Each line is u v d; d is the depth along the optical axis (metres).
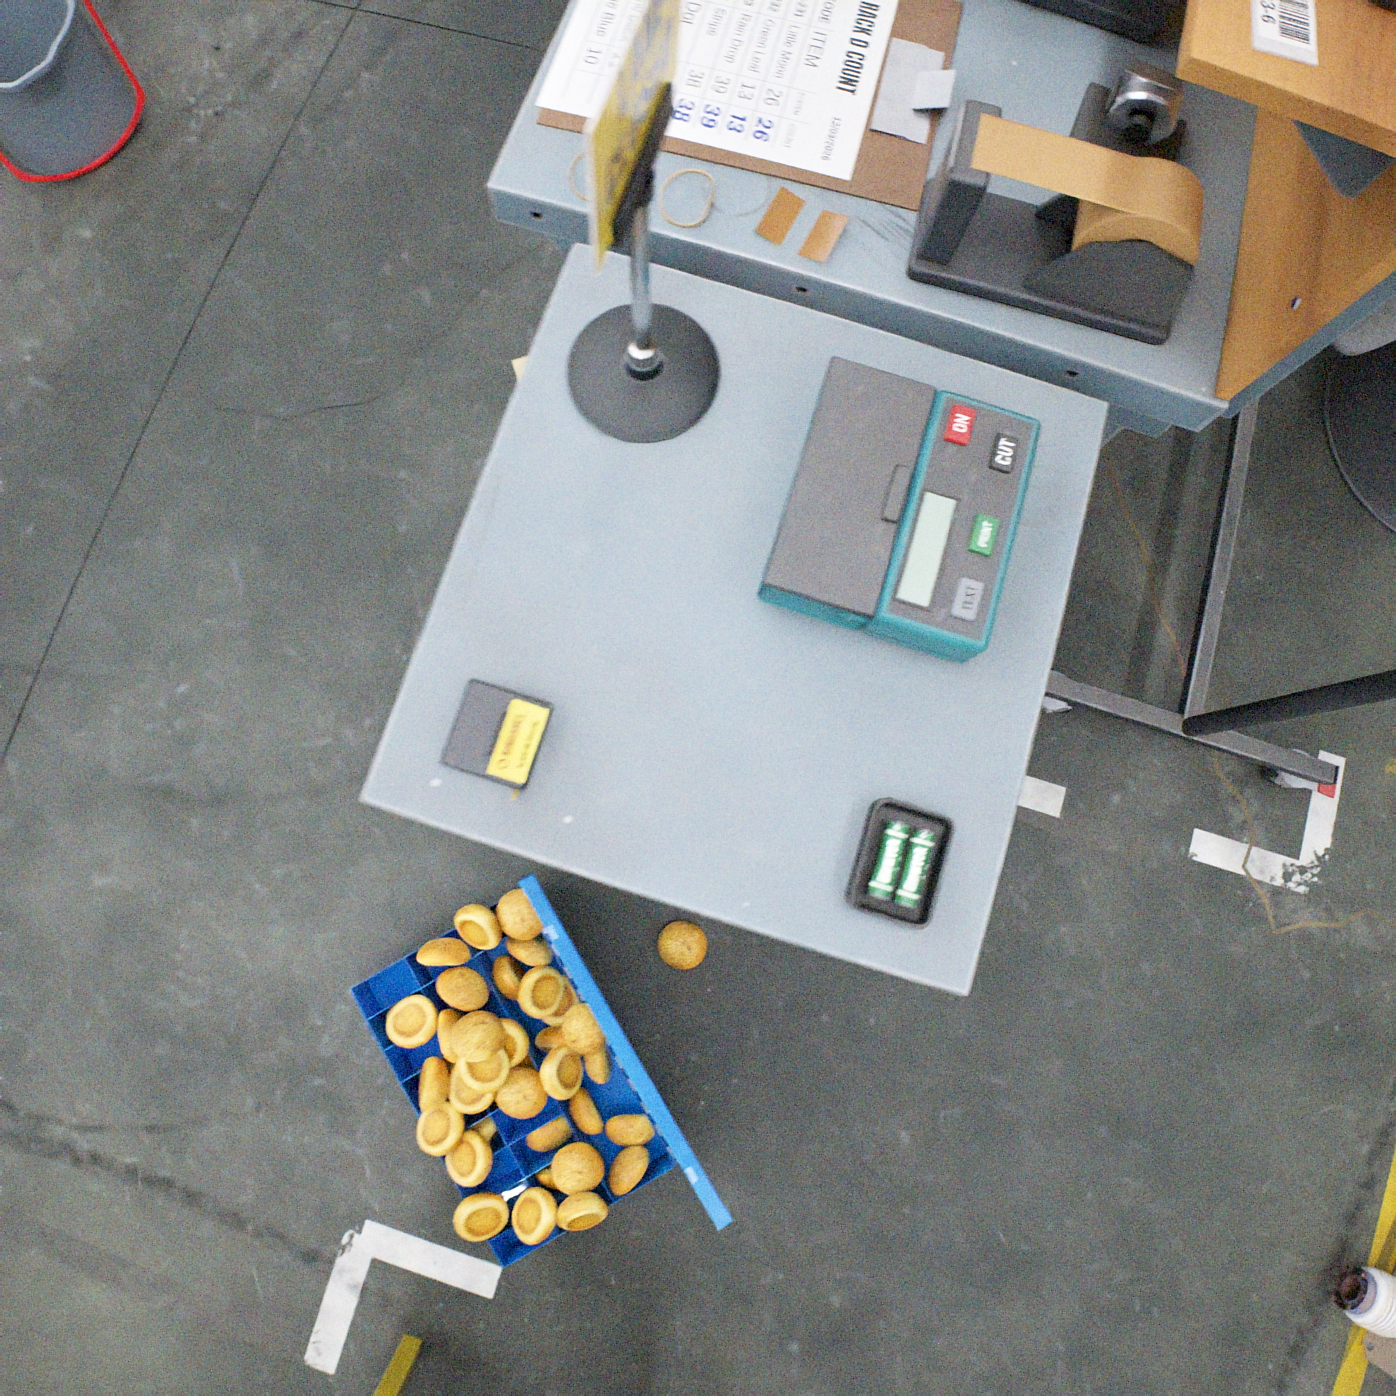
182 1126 1.371
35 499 1.561
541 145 0.727
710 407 0.663
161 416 1.593
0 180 1.687
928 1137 1.386
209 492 1.567
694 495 0.650
